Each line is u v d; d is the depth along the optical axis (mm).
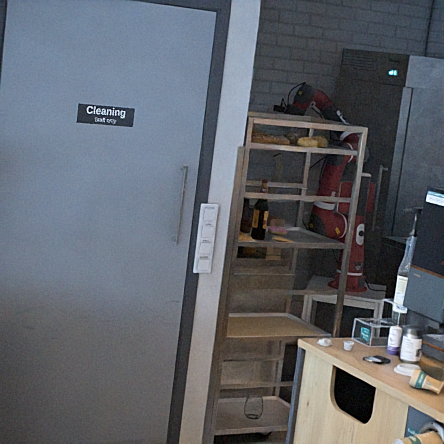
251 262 5572
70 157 4423
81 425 4674
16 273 4410
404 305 3898
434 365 3763
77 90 4383
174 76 4567
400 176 6828
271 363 5747
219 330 4899
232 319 5415
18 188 4347
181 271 4757
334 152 5093
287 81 7202
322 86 7335
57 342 4550
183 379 4860
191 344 4849
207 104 4662
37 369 4532
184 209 4706
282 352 5677
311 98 5916
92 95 4416
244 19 4666
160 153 4604
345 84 7226
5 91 4249
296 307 7574
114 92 4457
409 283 3887
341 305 5247
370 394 4074
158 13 4480
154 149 4588
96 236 4541
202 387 4918
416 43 7619
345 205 5878
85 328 4597
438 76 6813
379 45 7484
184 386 4869
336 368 3764
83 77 4384
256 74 7088
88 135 4441
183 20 4537
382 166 6785
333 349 3812
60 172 4415
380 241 6858
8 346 4454
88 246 4533
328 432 3763
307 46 7221
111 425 4741
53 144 4379
